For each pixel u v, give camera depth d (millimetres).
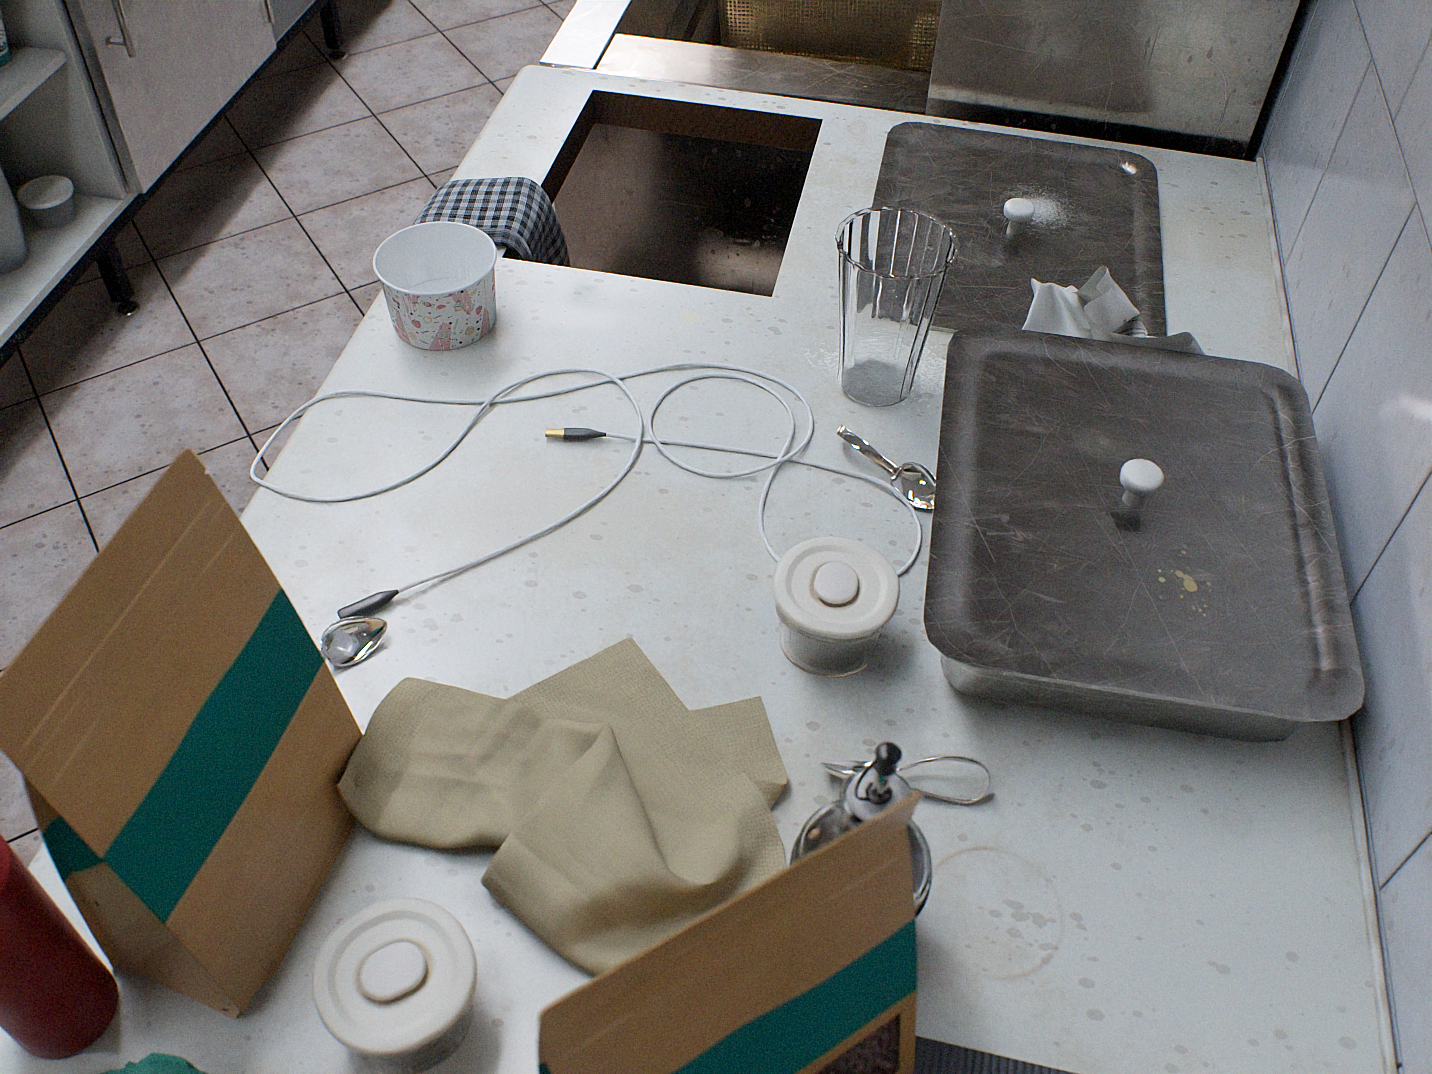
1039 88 1277
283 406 2326
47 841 562
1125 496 853
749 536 911
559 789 730
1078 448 890
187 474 587
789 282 1109
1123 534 837
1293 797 779
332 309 2515
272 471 946
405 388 1006
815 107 1307
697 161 1416
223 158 2871
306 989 684
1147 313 1088
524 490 936
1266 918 725
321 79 3112
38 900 588
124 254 2622
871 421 994
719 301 1089
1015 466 876
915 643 851
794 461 961
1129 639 779
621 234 1510
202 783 608
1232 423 911
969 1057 665
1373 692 787
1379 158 930
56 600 2013
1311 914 727
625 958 689
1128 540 833
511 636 847
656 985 466
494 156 1232
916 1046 668
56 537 2102
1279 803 776
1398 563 782
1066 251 1151
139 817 571
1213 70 1226
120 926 652
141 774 570
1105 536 835
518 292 1091
